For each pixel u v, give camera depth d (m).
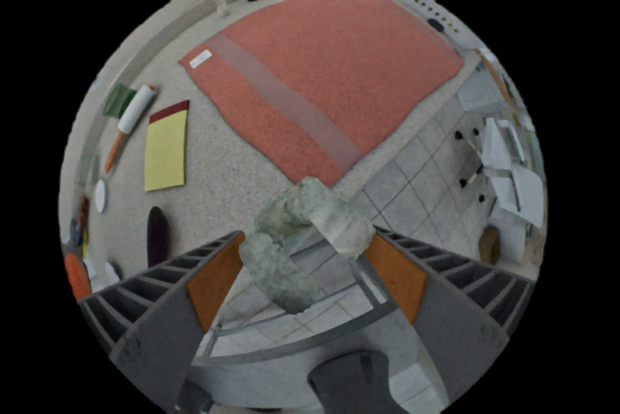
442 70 0.271
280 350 0.409
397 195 1.236
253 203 0.295
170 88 0.260
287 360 0.380
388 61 0.271
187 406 0.208
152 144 0.265
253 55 0.261
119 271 0.297
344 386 0.292
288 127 0.280
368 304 1.321
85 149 0.178
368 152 0.289
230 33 0.246
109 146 0.258
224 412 1.016
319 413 1.182
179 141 0.269
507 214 0.957
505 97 0.395
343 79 0.274
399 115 0.284
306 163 0.287
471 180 1.128
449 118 1.185
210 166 0.286
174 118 0.263
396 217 1.252
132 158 0.272
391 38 0.261
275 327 1.310
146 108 0.260
